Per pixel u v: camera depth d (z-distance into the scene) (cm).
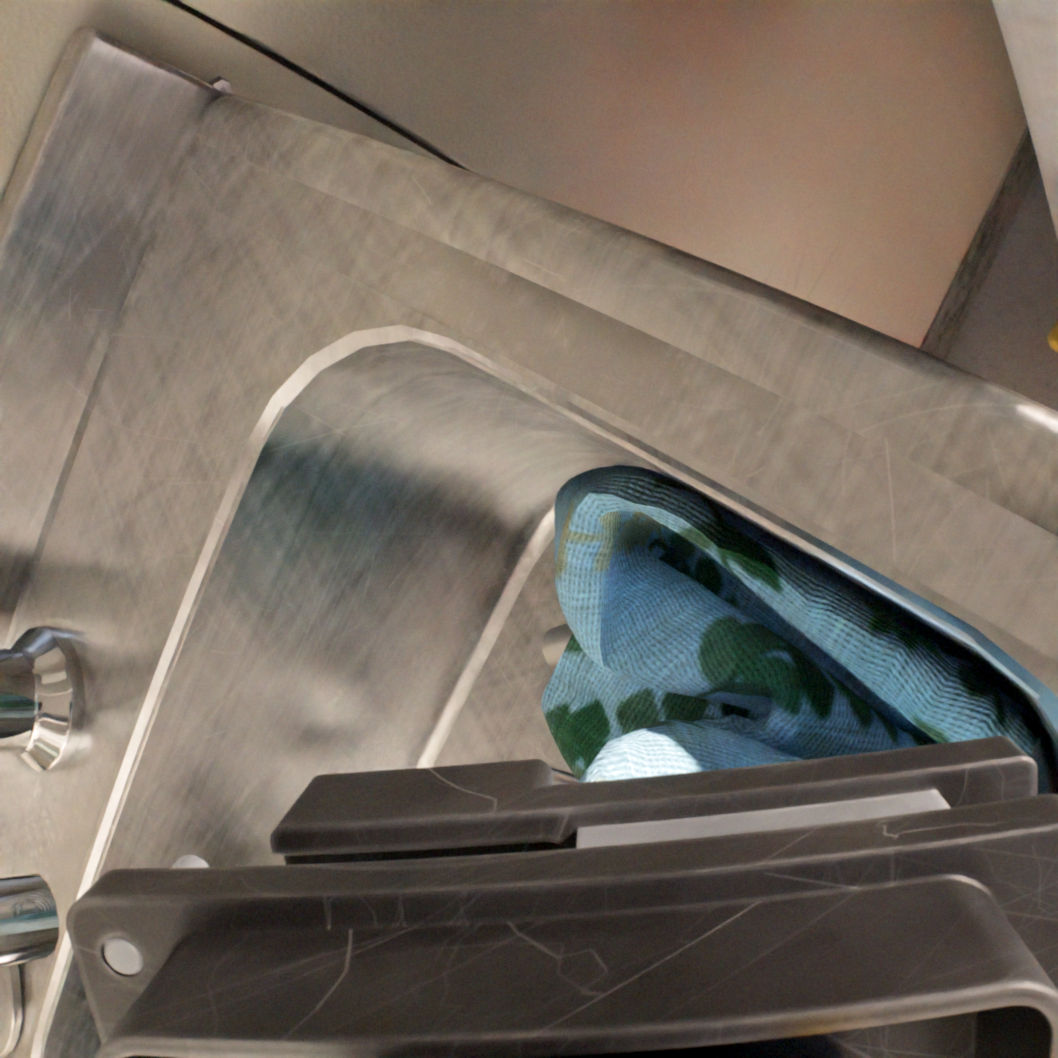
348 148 24.2
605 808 10.4
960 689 20.0
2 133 25.4
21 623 31.7
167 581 26.9
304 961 8.4
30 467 29.8
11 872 31.1
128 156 27.2
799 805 10.2
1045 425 14.6
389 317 23.0
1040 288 95.3
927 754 10.5
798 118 56.9
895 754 10.6
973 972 7.0
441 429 28.6
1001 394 15.1
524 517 34.3
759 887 8.6
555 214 20.4
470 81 37.5
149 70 26.3
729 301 17.9
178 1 27.7
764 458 17.4
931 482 15.7
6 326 26.9
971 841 8.4
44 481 30.5
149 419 28.2
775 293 17.6
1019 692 23.3
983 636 15.0
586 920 8.7
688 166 51.1
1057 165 14.3
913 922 7.8
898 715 24.7
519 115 40.4
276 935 8.9
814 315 17.0
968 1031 8.7
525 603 35.1
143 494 28.0
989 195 89.2
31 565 31.4
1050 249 94.9
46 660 28.8
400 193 23.0
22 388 28.3
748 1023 6.9
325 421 26.4
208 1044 7.3
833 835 8.9
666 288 18.6
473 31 36.3
